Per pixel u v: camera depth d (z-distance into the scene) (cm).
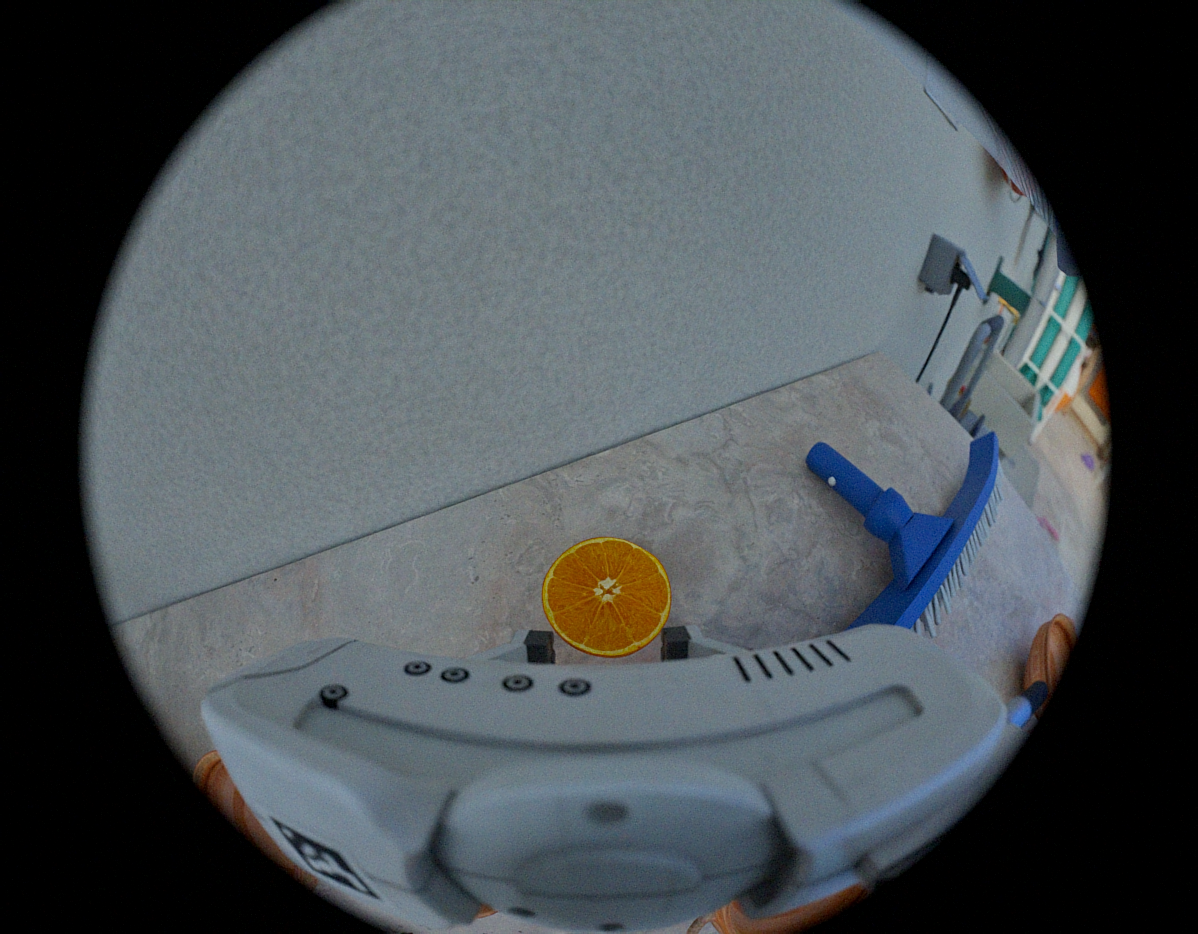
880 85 14.5
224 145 6.2
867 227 26.6
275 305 12.9
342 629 20.3
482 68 10.0
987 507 22.0
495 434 25.6
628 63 11.8
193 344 10.9
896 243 30.2
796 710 6.3
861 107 16.2
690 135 16.0
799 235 24.4
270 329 13.4
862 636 8.8
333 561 23.6
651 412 31.5
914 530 20.7
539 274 19.1
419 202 13.5
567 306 21.3
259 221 9.8
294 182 9.7
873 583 22.5
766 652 9.4
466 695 7.8
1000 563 21.4
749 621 21.7
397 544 25.1
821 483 29.0
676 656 12.9
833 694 6.5
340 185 11.1
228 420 14.6
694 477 29.5
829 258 27.6
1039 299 91.2
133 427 10.0
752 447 31.6
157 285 7.7
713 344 29.1
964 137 20.2
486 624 21.6
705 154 17.1
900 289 37.3
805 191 21.4
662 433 32.6
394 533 25.6
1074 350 101.8
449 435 23.8
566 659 20.4
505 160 13.9
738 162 18.1
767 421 33.9
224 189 7.7
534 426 26.7
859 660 7.6
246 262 10.6
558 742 6.2
